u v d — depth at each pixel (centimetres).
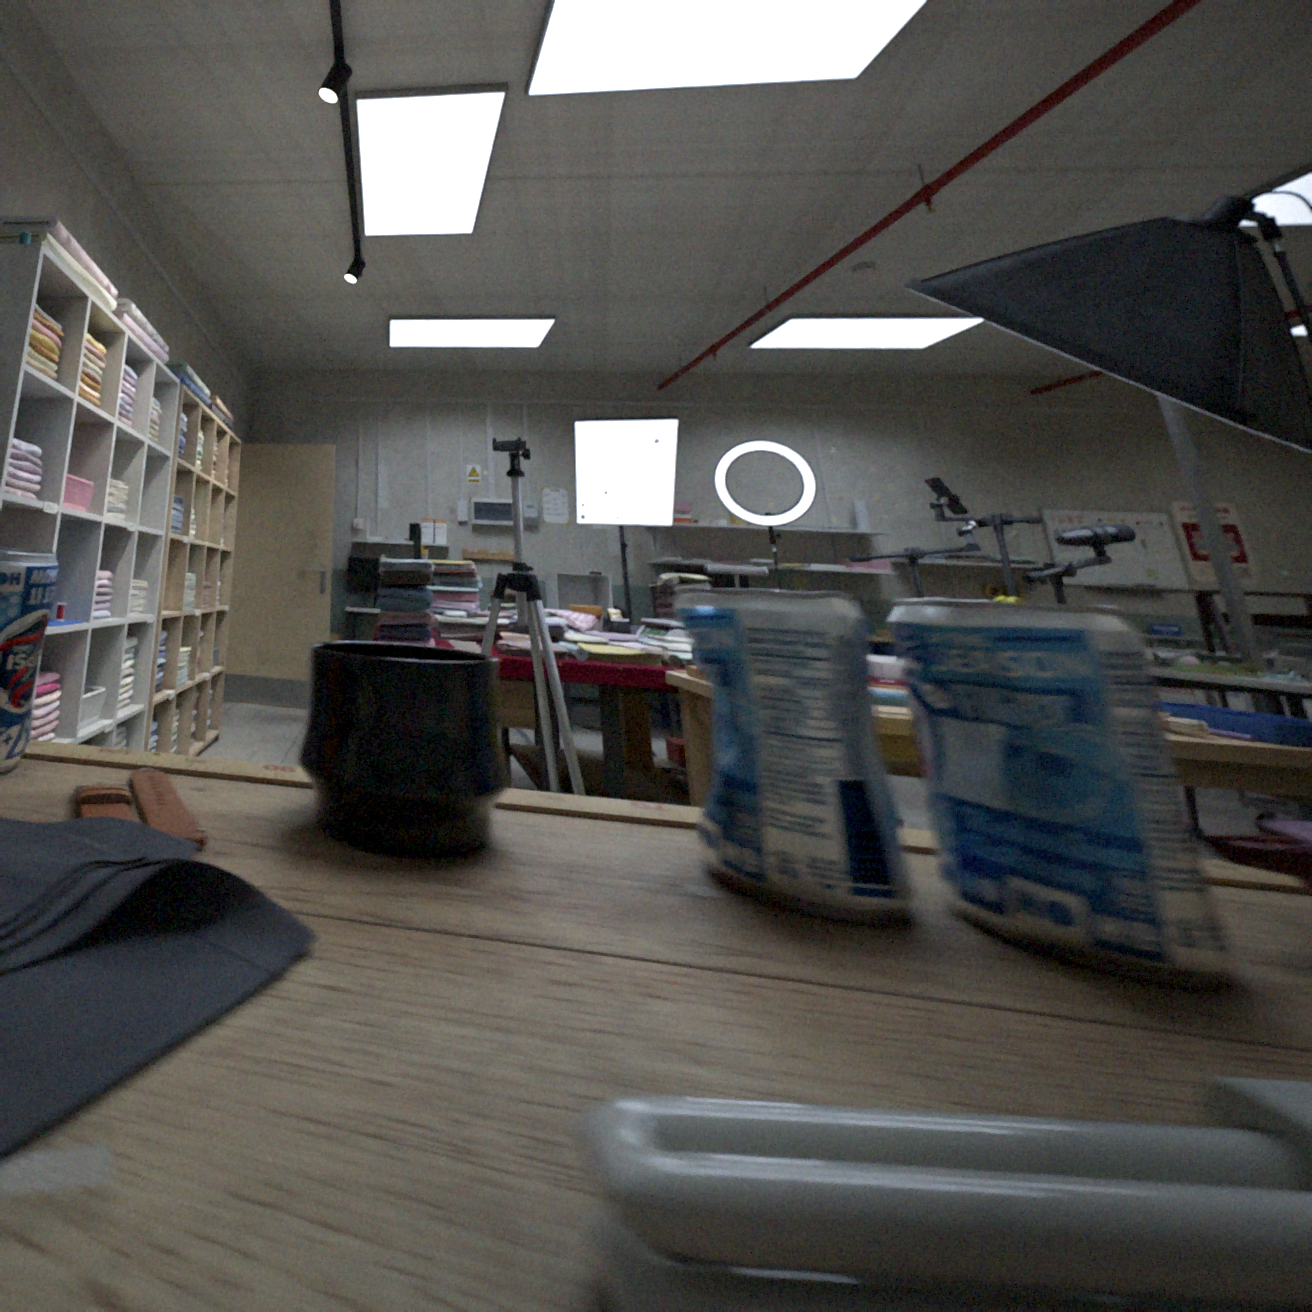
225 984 18.8
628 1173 10.9
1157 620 521.6
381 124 310.5
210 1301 10.8
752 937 23.7
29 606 38.7
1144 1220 10.0
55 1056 15.6
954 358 557.1
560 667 185.5
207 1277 11.2
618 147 322.2
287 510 588.4
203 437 401.9
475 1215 12.5
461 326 541.9
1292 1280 9.6
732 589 29.8
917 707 28.9
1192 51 249.9
